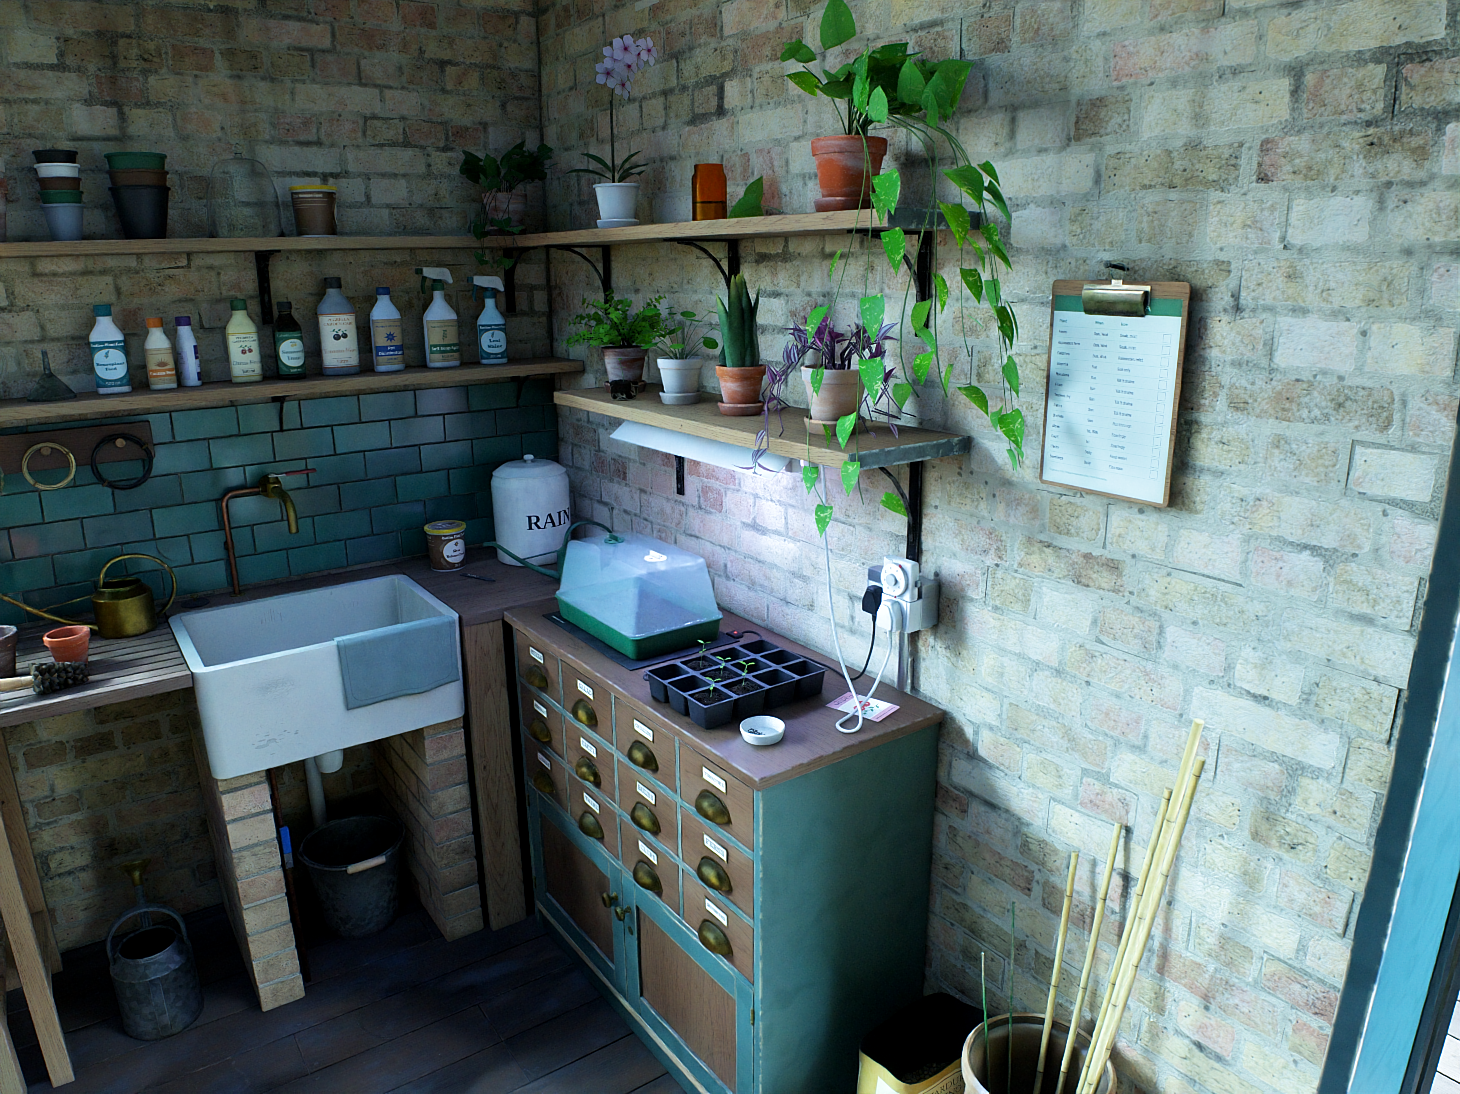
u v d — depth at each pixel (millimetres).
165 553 2448
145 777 2545
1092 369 1458
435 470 2825
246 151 2370
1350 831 1280
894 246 1401
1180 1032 1547
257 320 2474
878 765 1796
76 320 2239
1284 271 1232
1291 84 1185
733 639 2206
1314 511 1251
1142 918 1375
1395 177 1108
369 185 2557
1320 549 1256
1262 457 1298
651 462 2595
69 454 2221
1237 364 1305
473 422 2853
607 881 2232
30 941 1984
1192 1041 1531
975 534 1732
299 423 2573
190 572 2493
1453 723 1205
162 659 2115
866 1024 1954
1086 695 1597
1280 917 1376
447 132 2646
